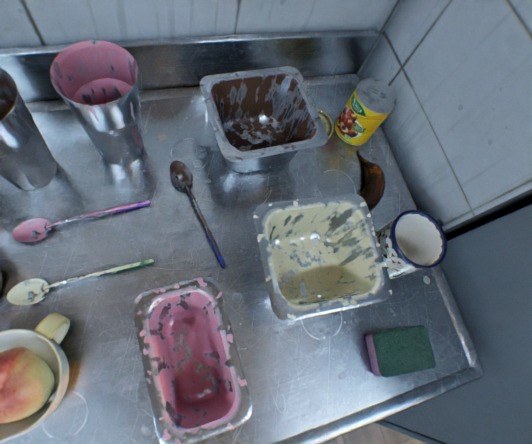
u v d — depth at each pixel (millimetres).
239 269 538
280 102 613
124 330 476
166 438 356
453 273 637
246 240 557
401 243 597
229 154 492
